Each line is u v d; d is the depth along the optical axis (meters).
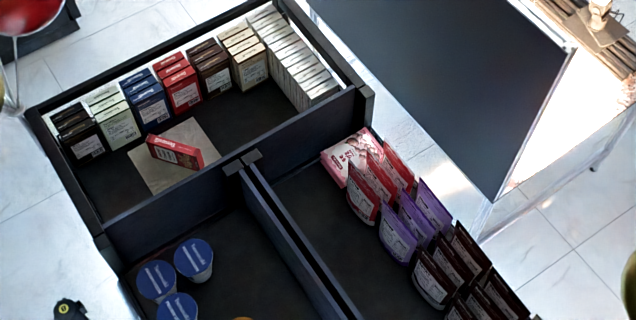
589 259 3.197
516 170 2.549
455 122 2.401
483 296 1.589
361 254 1.810
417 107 2.587
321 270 1.616
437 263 1.602
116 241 1.732
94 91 3.661
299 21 1.965
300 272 1.690
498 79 2.046
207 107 2.035
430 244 1.823
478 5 1.940
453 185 3.385
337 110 1.893
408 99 2.615
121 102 1.865
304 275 1.664
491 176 2.386
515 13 1.822
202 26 1.954
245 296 1.755
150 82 1.897
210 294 1.758
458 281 1.671
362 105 1.880
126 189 1.904
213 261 1.801
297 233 1.645
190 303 1.639
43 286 3.138
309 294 1.737
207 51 1.949
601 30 2.798
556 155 2.579
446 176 3.410
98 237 1.641
